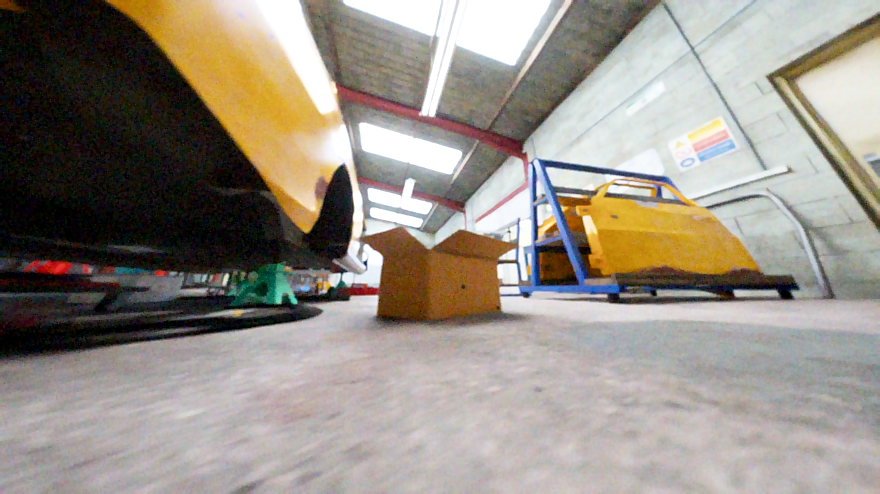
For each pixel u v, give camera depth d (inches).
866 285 53.04
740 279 45.44
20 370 7.75
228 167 24.79
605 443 3.92
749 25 74.33
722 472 3.29
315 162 25.65
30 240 44.17
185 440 4.07
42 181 34.31
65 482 3.19
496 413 4.88
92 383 6.62
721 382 6.40
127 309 33.59
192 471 3.37
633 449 3.77
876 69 57.40
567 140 148.26
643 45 106.45
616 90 117.74
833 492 2.96
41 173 33.14
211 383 6.56
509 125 189.69
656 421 4.55
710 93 82.27
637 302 42.17
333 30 142.21
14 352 10.07
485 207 264.94
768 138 68.68
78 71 12.81
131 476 3.28
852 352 9.17
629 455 3.63
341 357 9.01
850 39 59.20
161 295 56.39
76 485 3.14
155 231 49.43
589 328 15.05
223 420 4.69
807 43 63.32
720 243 53.65
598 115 127.07
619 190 111.78
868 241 53.22
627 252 45.65
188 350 10.22
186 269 79.70
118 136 15.75
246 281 103.26
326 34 139.75
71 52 12.37
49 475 3.31
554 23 116.44
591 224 49.03
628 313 23.97
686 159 87.26
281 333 14.10
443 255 22.67
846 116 60.72
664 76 96.98
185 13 10.77
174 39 10.47
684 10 91.95
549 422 4.54
